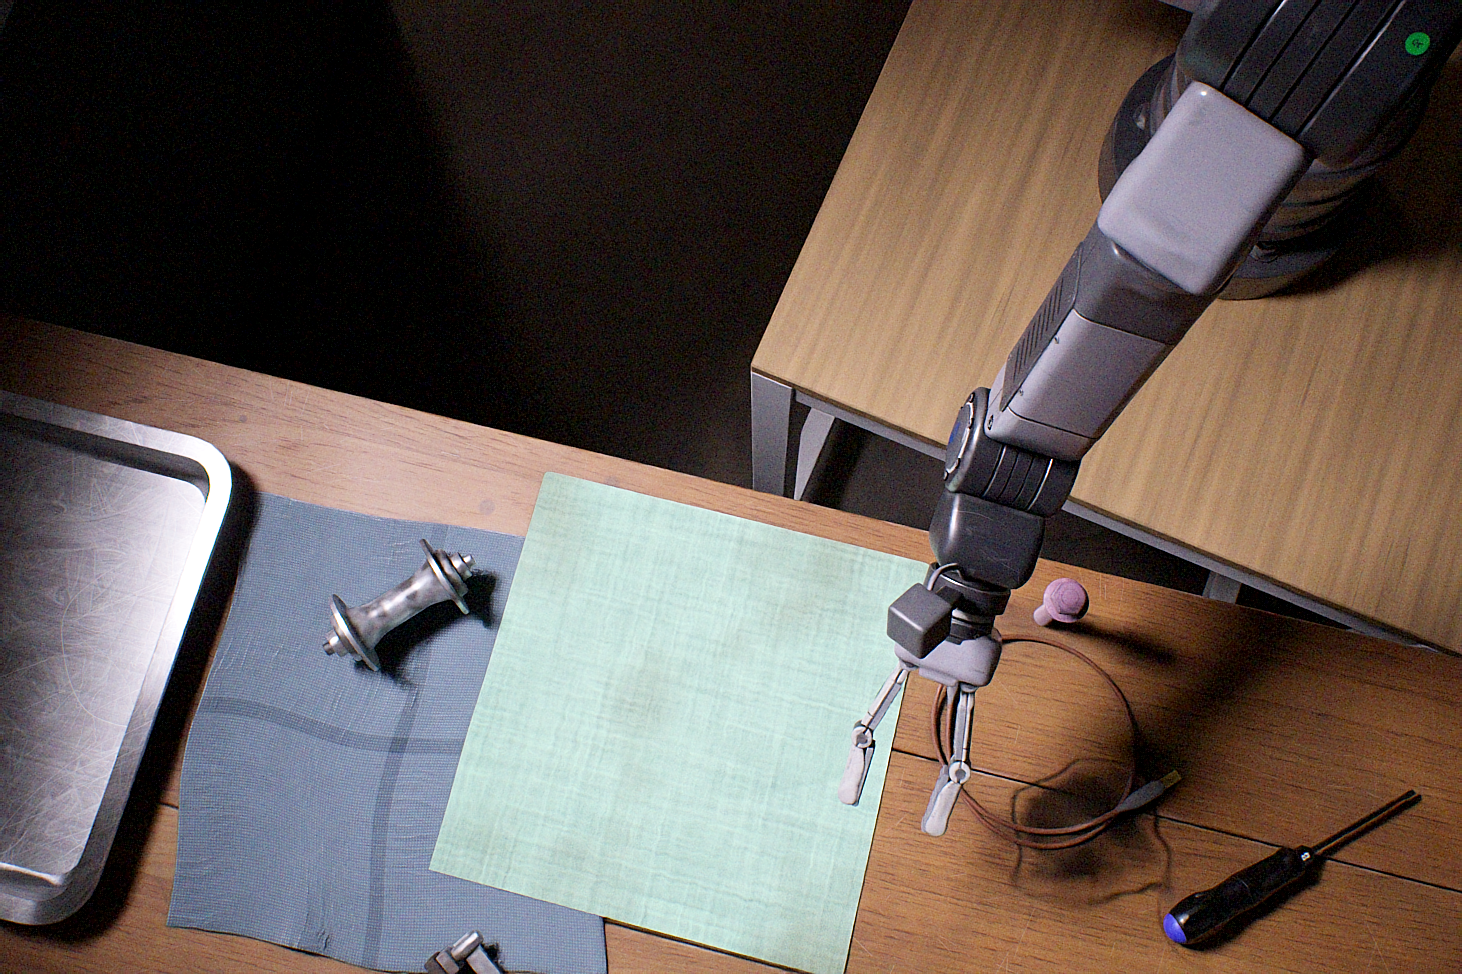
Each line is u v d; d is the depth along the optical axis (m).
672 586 0.919
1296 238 1.029
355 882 0.876
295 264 1.966
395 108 2.029
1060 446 0.659
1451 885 0.864
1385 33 0.448
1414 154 1.095
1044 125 1.108
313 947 0.861
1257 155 0.496
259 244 1.931
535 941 0.865
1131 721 0.890
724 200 1.979
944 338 1.062
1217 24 0.471
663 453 1.882
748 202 1.978
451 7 2.071
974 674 0.719
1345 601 1.003
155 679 0.879
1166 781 0.876
